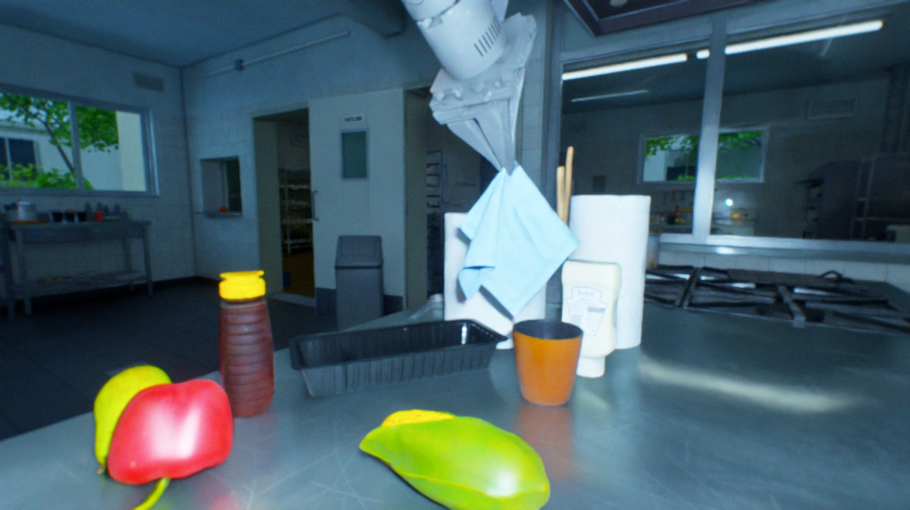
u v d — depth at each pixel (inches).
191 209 222.82
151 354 120.40
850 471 13.76
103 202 191.53
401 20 134.52
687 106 269.89
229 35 171.28
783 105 244.06
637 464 13.95
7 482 12.89
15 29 164.89
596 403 18.16
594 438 15.45
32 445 14.81
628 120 289.67
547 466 13.78
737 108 255.89
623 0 70.52
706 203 99.36
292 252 362.94
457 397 18.59
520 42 13.42
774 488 12.87
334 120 146.83
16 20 160.41
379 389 19.31
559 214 34.61
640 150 290.50
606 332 20.27
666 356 23.86
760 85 236.66
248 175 191.62
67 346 126.60
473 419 11.97
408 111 139.01
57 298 180.80
